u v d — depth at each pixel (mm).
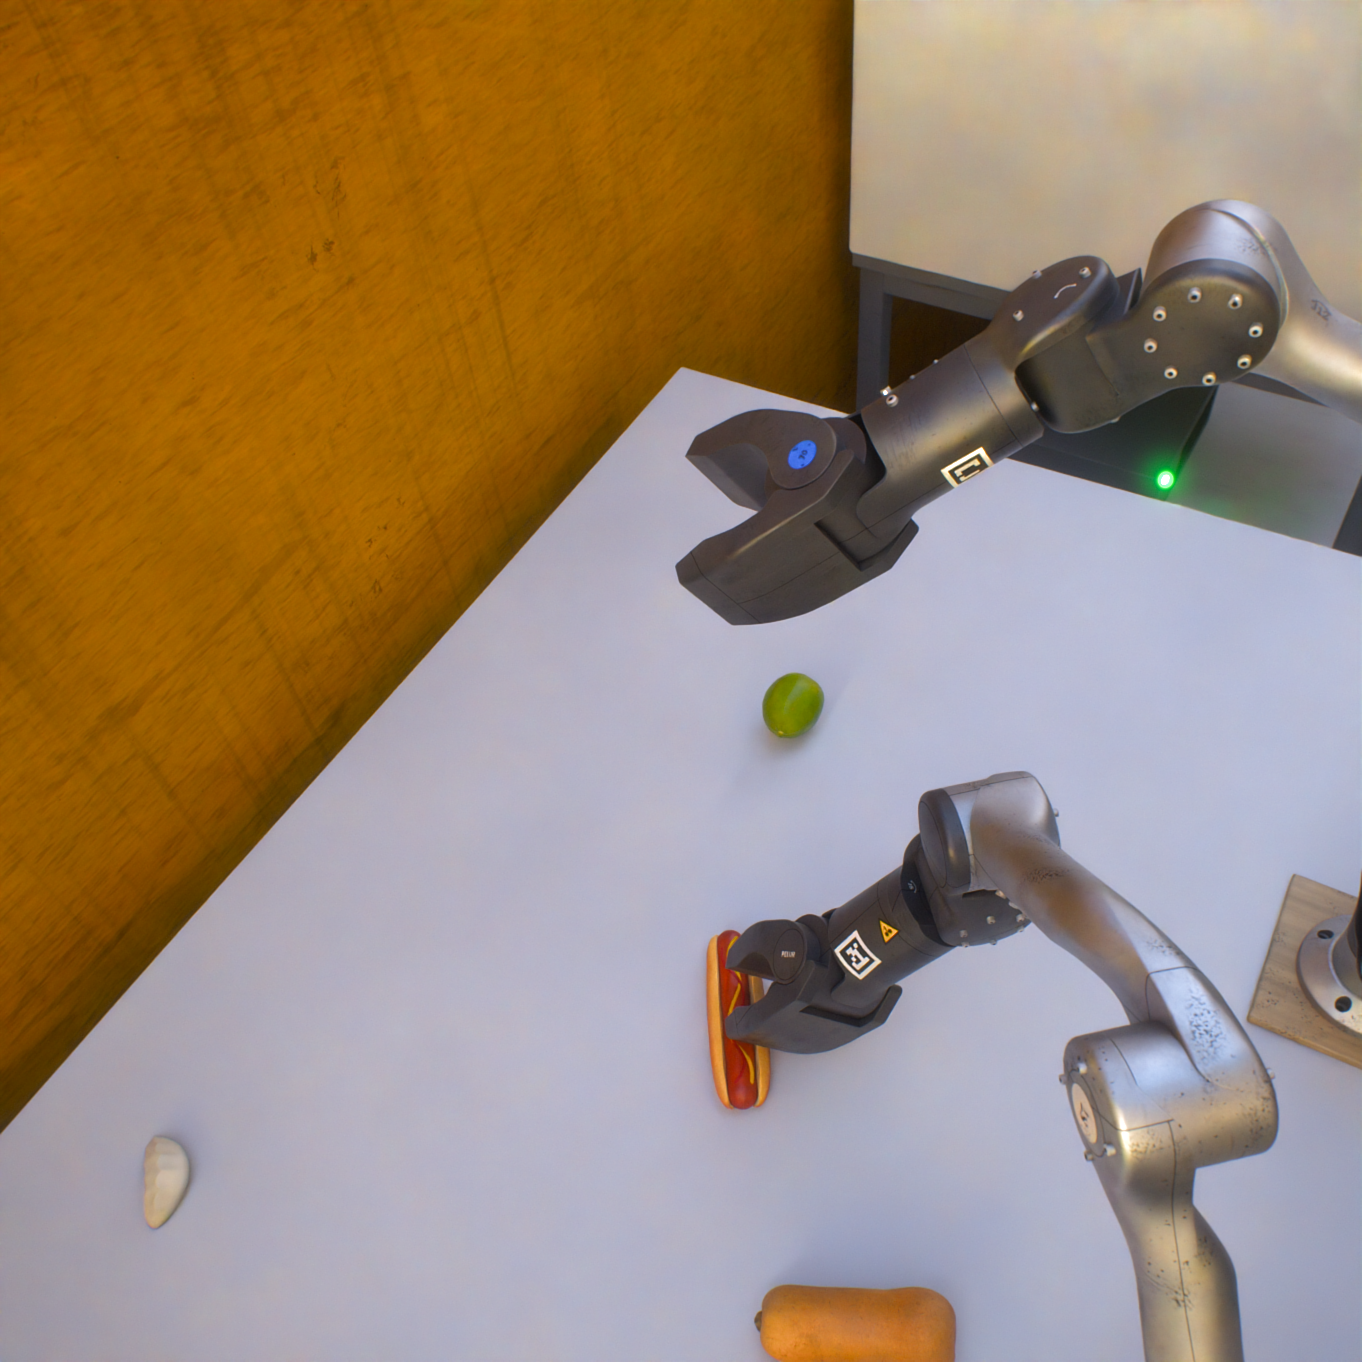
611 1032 1031
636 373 1631
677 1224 933
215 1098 1023
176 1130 1009
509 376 1390
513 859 1144
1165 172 1656
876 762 1181
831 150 1912
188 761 1165
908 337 2533
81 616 1003
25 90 817
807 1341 837
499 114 1227
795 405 1529
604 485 1463
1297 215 1605
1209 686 1209
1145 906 1067
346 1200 963
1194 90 1565
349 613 1291
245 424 1082
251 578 1152
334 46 1023
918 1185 937
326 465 1186
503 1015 1048
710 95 1554
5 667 958
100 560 1000
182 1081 1035
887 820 1140
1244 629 1250
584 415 1555
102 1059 1052
